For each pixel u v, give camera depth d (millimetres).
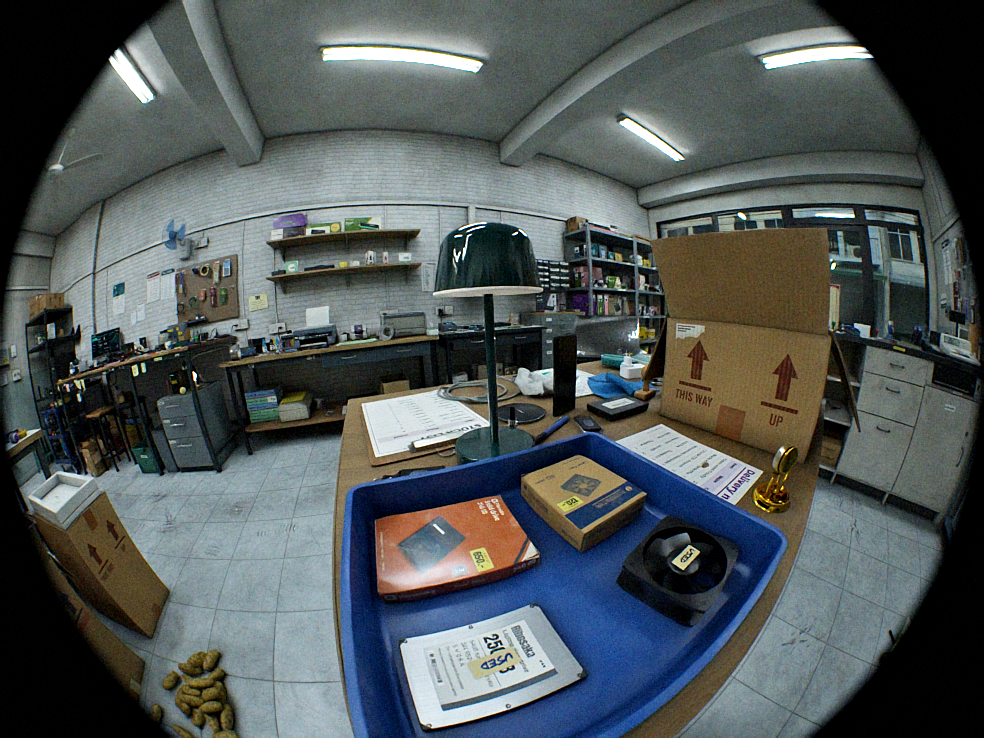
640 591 144
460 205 2578
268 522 990
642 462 261
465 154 2488
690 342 406
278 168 1725
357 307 2385
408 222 2423
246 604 506
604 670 92
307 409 1894
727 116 1290
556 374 504
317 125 1685
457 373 2690
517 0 639
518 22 845
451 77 1439
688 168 2585
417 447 401
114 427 1004
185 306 1555
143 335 1320
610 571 175
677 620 110
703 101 1240
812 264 171
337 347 1798
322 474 1500
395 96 1583
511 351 3158
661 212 3584
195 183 1298
